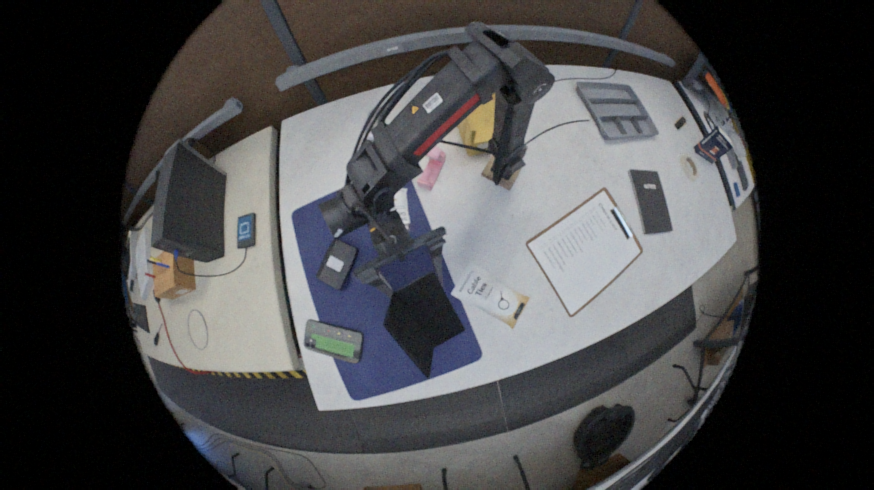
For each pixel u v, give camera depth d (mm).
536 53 798
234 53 444
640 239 636
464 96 264
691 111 802
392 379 569
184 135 597
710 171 697
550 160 689
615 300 602
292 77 596
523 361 577
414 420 1288
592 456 1056
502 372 572
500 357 581
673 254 623
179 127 543
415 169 341
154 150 512
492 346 587
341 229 385
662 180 679
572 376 1324
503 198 665
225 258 640
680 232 639
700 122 746
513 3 561
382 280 426
